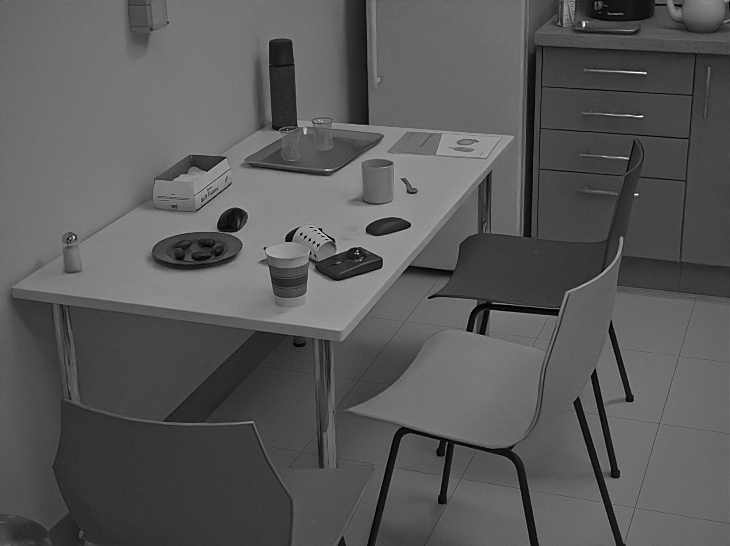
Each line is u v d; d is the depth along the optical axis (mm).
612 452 3216
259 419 3571
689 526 3020
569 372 2451
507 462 3318
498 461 3323
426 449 3391
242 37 3569
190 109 3319
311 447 3417
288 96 3655
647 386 3699
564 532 3010
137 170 3090
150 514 2024
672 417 3521
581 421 2801
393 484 3230
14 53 2567
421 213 2988
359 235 2859
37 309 2745
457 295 3153
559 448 3378
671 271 4295
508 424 2591
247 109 3653
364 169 3036
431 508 3122
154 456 1954
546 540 2981
